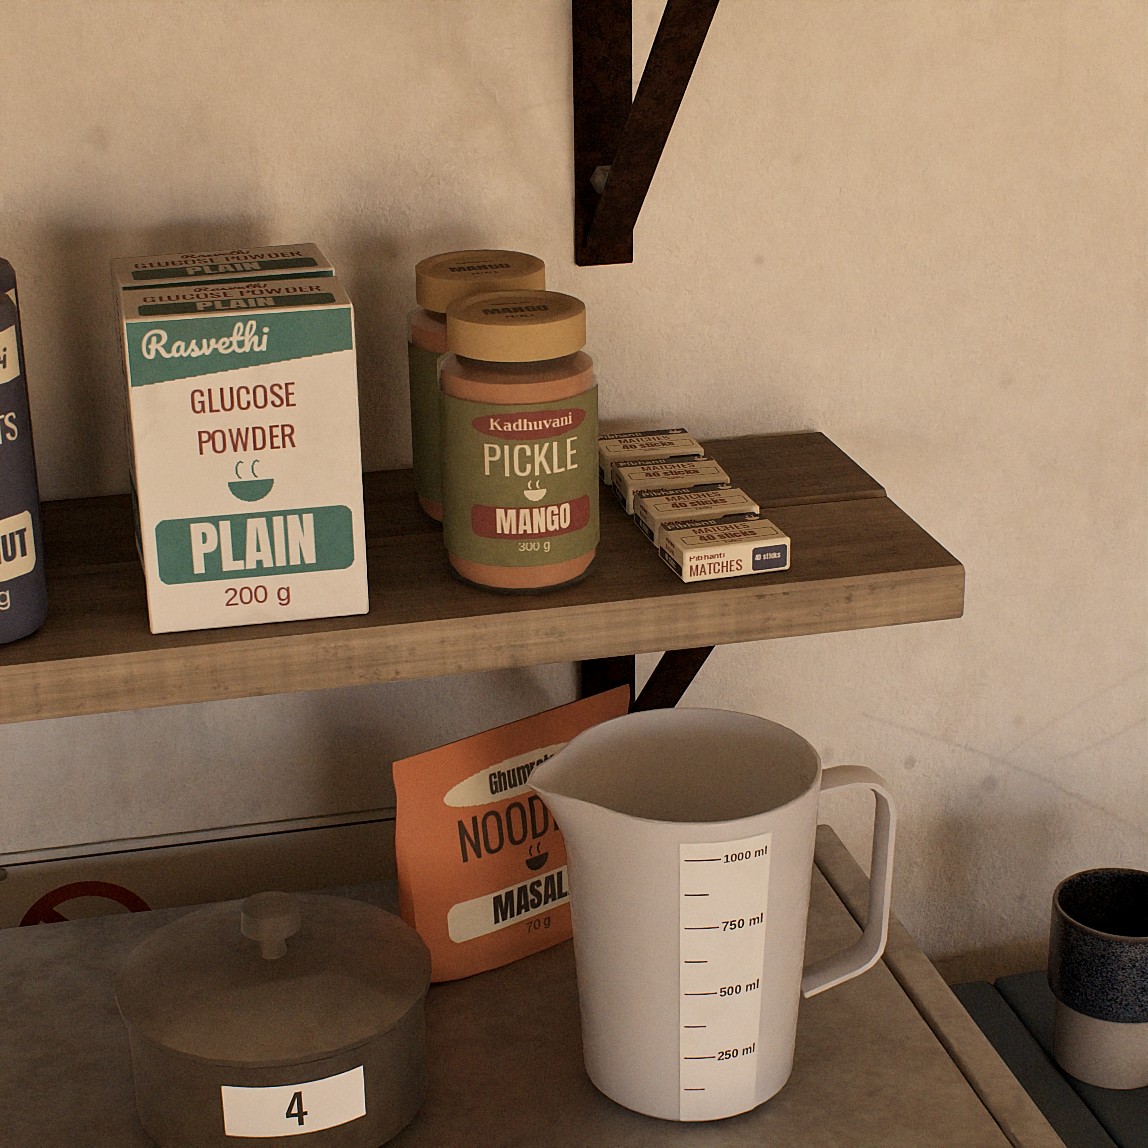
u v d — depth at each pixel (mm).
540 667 1233
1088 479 1272
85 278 1099
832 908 1130
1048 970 1227
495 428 966
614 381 1183
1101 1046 1209
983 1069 995
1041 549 1281
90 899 1215
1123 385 1256
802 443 1195
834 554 1041
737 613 1004
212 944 964
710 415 1203
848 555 1040
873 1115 964
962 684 1301
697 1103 953
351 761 1226
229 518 950
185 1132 925
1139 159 1208
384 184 1117
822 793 957
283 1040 904
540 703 1241
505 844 1061
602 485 1137
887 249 1193
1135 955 1177
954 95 1171
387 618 977
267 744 1211
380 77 1097
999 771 1329
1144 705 1336
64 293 1099
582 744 975
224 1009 918
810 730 1288
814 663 1273
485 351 960
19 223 1082
